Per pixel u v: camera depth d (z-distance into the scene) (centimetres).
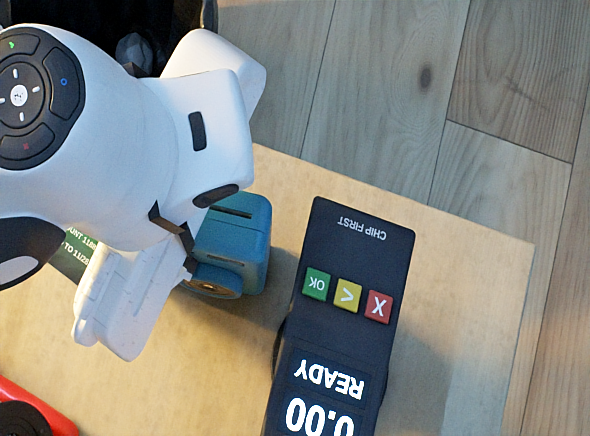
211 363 124.4
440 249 126.5
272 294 125.5
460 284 126.0
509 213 205.2
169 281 110.1
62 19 190.6
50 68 86.2
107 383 123.9
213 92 99.1
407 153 206.3
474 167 206.1
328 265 114.7
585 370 201.8
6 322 124.5
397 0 209.9
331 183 127.2
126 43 202.8
